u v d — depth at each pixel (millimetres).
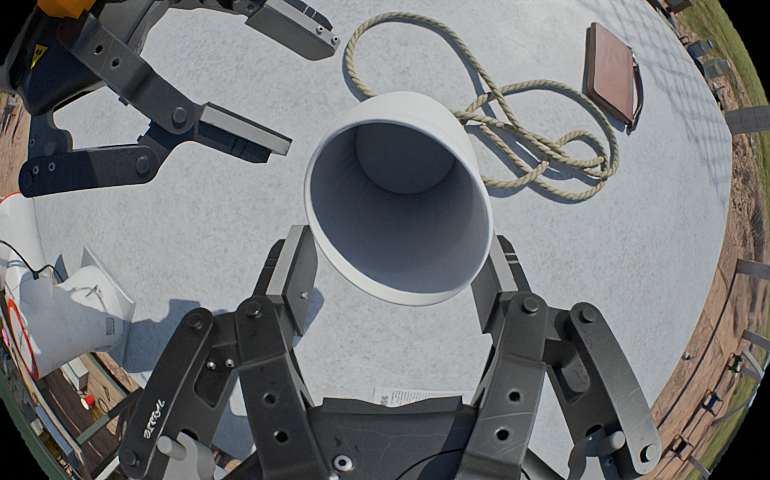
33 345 141
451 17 330
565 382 73
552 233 351
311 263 115
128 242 347
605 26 327
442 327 358
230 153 96
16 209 165
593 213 350
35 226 213
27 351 132
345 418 56
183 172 341
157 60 328
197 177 342
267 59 333
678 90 334
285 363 61
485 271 95
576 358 74
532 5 327
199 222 346
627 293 359
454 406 58
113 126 333
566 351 72
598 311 70
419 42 333
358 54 334
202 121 84
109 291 328
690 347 1293
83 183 57
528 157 344
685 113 337
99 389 1047
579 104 339
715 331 1300
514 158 335
